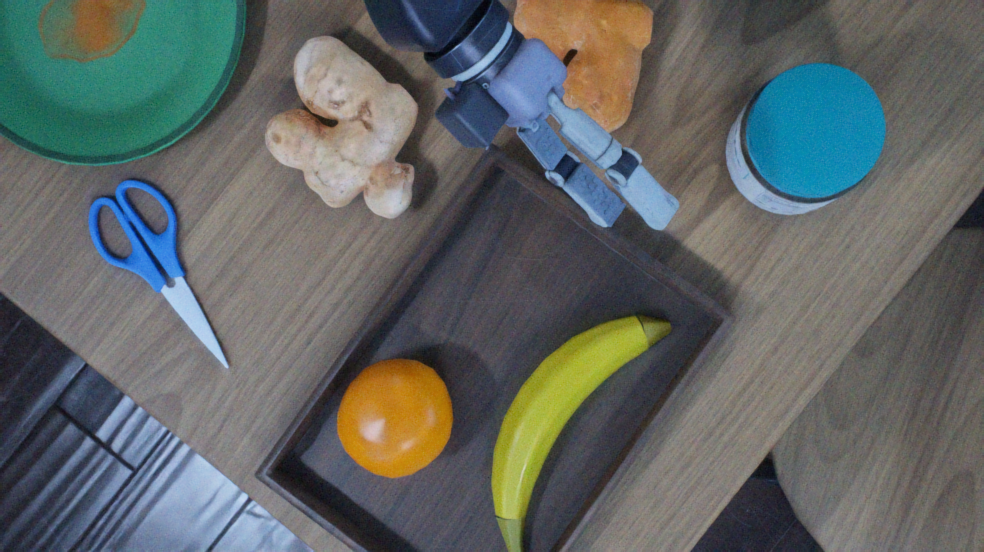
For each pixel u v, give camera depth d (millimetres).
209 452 961
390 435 880
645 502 940
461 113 696
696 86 949
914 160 938
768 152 830
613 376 940
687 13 952
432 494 945
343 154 923
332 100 929
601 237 926
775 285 941
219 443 961
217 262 966
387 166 928
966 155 936
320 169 931
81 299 971
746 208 944
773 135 830
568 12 917
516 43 701
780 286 940
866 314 936
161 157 972
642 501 941
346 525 931
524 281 947
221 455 960
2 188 978
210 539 1725
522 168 920
